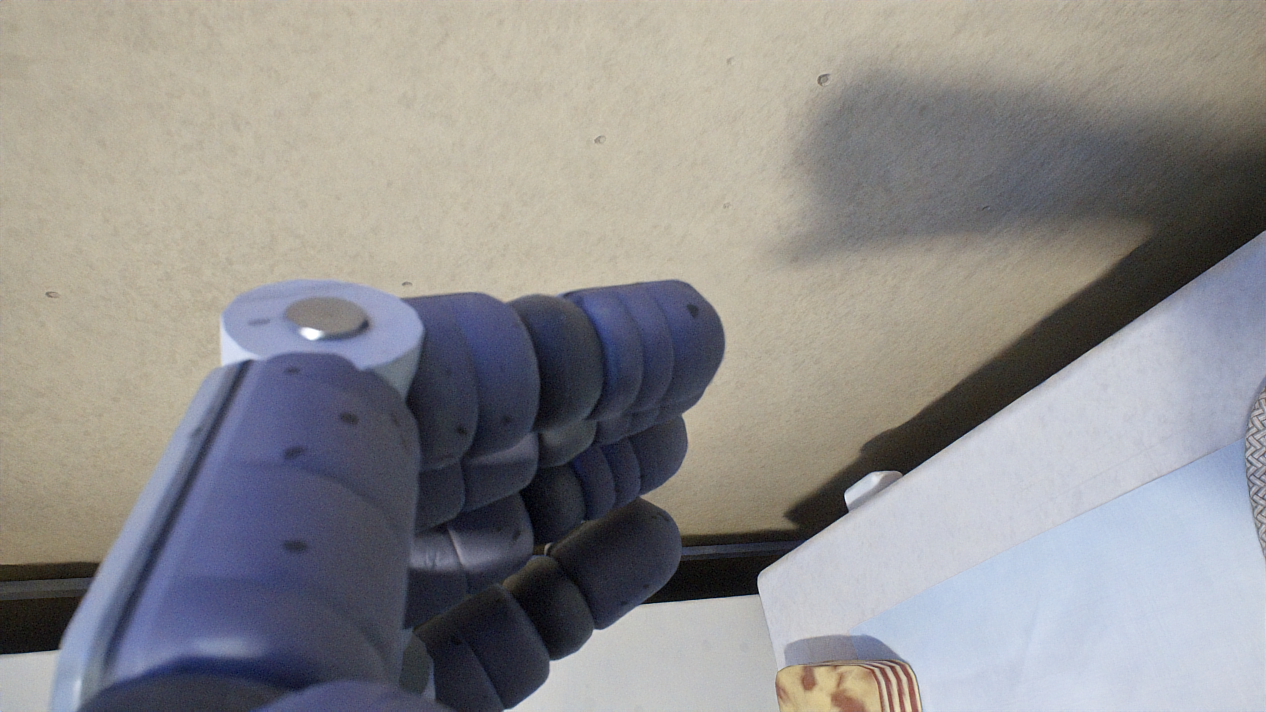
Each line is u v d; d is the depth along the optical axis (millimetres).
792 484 921
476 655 102
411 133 388
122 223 403
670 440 109
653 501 887
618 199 456
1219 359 416
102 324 469
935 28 389
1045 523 507
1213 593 412
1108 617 465
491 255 478
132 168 375
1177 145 504
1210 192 558
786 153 447
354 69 352
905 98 426
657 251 503
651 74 384
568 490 102
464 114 385
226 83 346
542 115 394
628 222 475
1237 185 556
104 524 694
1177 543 430
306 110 366
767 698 790
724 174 453
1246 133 506
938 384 753
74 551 731
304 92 357
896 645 622
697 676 775
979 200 518
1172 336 439
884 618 636
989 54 410
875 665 604
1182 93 463
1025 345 716
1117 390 467
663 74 385
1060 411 501
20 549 707
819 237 521
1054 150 487
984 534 551
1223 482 411
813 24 375
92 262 423
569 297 75
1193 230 598
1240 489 403
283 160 388
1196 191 553
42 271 422
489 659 102
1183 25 417
